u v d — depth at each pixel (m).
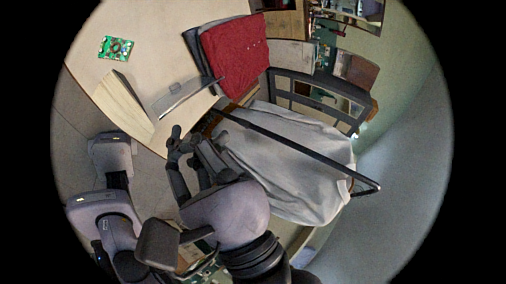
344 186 0.323
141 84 0.168
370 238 0.498
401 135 0.751
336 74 1.342
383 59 0.590
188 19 0.162
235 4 0.219
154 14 0.083
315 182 0.373
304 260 1.109
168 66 0.208
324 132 0.500
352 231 0.983
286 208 0.338
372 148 1.718
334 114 1.640
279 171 0.437
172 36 0.165
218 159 0.094
